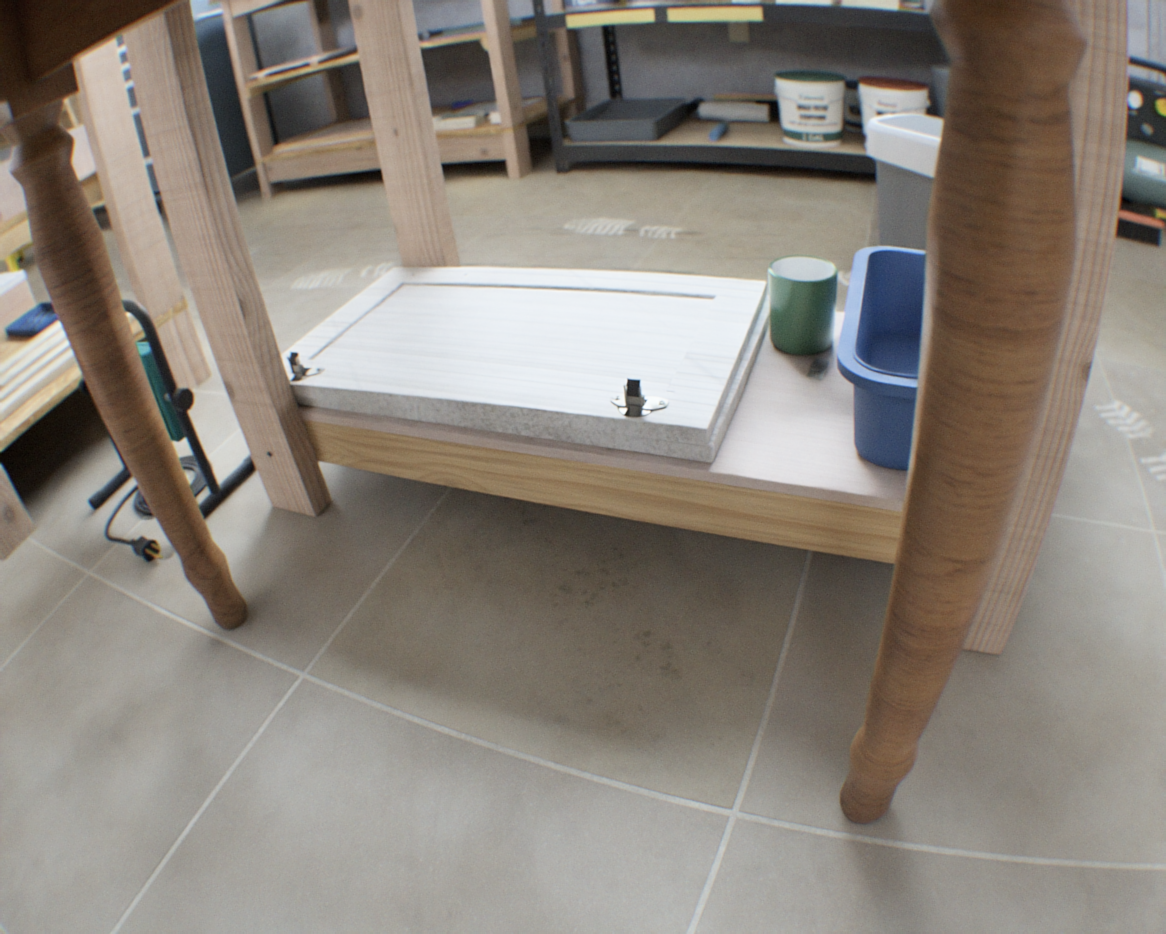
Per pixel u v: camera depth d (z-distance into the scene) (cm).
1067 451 49.2
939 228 26.9
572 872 53.8
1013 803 50.6
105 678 74.9
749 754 60.6
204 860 55.8
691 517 74.4
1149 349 103.8
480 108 250.3
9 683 74.5
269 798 61.5
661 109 224.6
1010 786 52.0
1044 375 27.7
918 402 33.0
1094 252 40.1
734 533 73.3
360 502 97.0
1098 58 32.4
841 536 68.1
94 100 97.0
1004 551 56.8
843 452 69.8
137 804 60.6
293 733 67.7
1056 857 45.2
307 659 75.6
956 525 33.0
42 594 88.6
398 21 91.9
